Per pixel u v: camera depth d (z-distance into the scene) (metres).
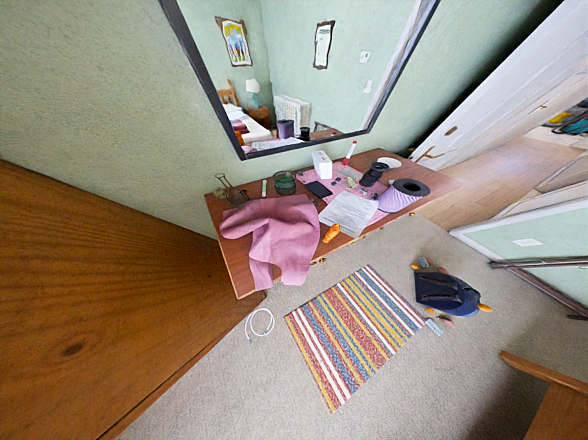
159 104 0.261
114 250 0.308
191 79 0.252
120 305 0.262
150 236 0.419
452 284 0.846
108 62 0.203
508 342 0.908
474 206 1.735
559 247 0.938
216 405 0.740
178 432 0.687
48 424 0.150
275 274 0.313
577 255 0.896
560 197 1.271
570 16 0.336
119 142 0.283
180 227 0.588
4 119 0.206
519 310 1.023
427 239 1.419
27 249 0.204
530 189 1.963
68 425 0.159
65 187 0.293
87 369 0.191
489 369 0.829
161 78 0.236
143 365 0.243
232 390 0.774
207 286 0.524
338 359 0.852
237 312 0.604
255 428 0.695
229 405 0.741
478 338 0.921
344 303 1.045
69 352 0.186
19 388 0.148
